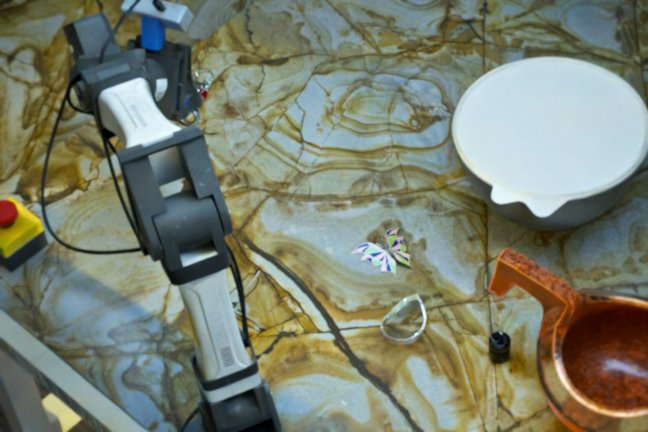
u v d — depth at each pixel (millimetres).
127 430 1898
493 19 2352
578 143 1961
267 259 2063
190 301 1650
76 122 2245
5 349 2036
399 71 2289
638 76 2245
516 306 1979
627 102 2004
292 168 2172
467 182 2130
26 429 2440
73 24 1824
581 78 2040
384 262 2035
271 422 1787
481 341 1946
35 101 2157
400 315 1970
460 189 2122
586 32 2317
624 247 2032
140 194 1584
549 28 2329
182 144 1593
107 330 2001
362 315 1987
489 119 2002
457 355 1934
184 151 1593
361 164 2167
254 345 1968
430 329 1964
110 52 1827
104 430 1930
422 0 2393
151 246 1592
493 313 1974
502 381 1902
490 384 1901
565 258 2026
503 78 2051
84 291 2049
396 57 2310
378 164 2165
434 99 2244
